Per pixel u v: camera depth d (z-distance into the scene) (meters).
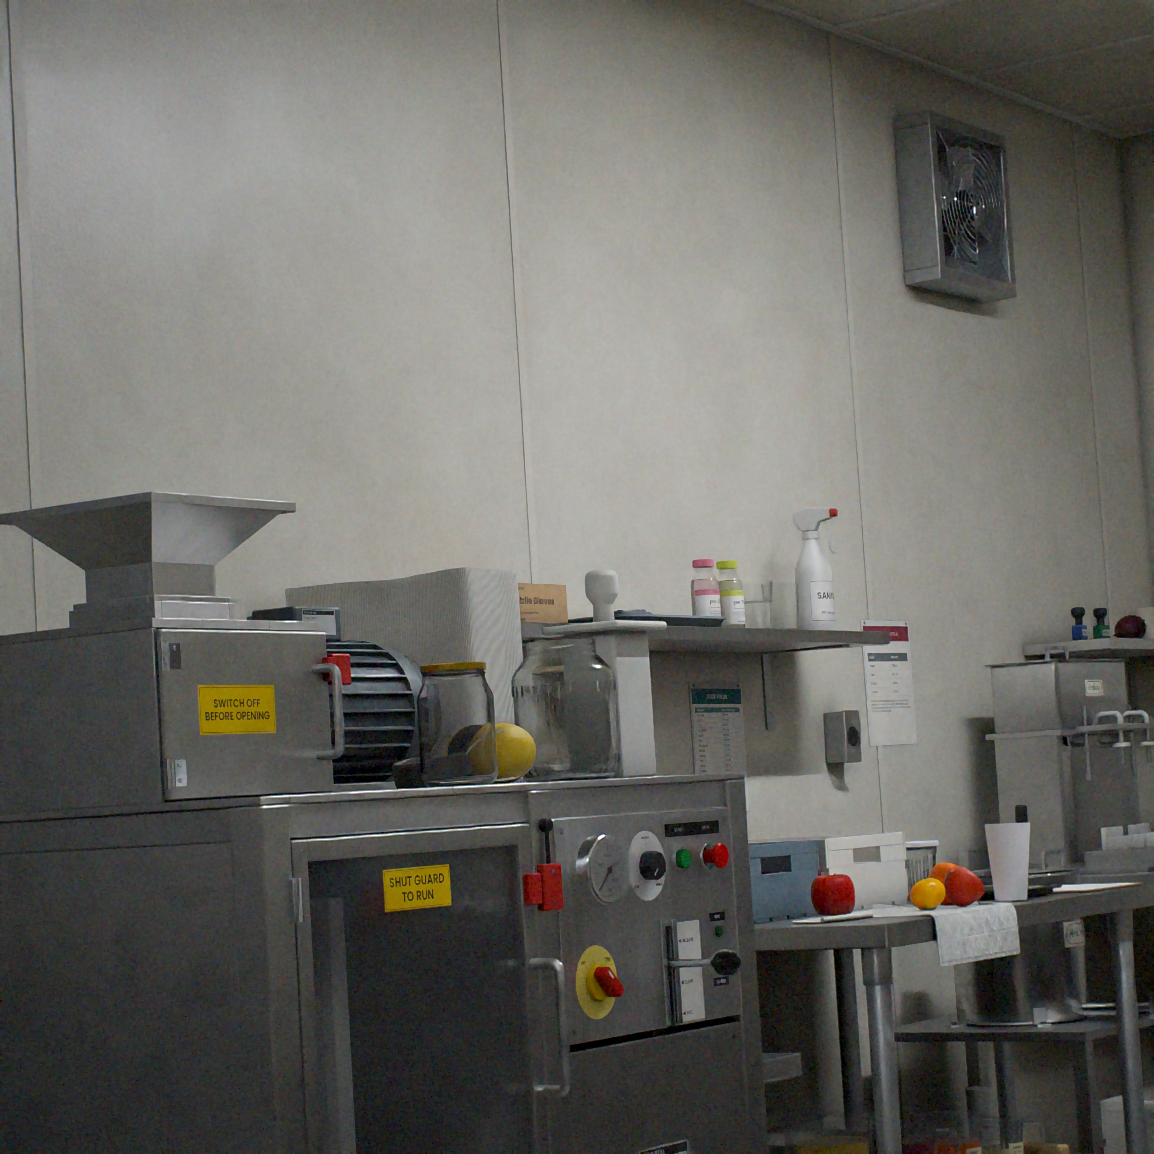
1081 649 6.618
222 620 3.537
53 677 3.527
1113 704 6.436
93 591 3.619
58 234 4.219
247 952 3.267
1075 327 7.113
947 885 4.894
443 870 3.535
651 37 5.618
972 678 6.479
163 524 3.527
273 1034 3.244
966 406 6.583
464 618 4.148
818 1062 5.768
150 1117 3.347
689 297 5.642
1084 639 6.723
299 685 3.626
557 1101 3.674
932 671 6.325
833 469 6.048
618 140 5.485
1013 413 6.781
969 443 6.578
